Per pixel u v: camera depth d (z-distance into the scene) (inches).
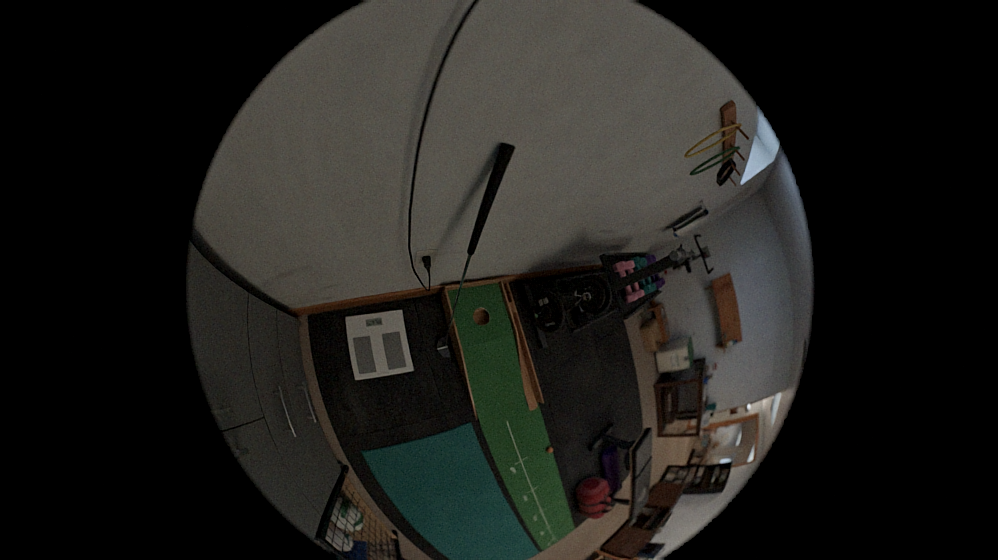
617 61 4.51
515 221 23.12
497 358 38.00
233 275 6.63
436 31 2.75
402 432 27.06
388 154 9.24
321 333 25.96
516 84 6.98
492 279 40.57
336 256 16.50
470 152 11.60
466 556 14.03
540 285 53.44
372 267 22.06
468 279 39.87
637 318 75.96
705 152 11.48
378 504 16.45
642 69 4.43
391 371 29.81
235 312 5.93
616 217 29.21
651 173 17.33
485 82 6.57
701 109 5.34
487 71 5.87
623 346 63.83
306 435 12.37
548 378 44.98
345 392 24.81
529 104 8.54
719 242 49.24
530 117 9.60
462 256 28.42
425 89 6.03
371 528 9.98
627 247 54.03
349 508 9.05
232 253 5.13
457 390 34.99
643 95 6.77
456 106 7.74
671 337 78.10
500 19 2.59
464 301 38.13
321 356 24.61
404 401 29.69
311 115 3.71
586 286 30.73
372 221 14.55
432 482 24.51
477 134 10.22
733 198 27.68
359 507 12.42
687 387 65.58
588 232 33.08
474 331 37.02
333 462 14.88
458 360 36.06
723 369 46.56
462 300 38.01
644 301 34.23
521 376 40.15
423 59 4.19
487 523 22.95
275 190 5.73
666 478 51.79
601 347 57.47
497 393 36.83
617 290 29.43
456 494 24.97
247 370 6.00
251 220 5.44
